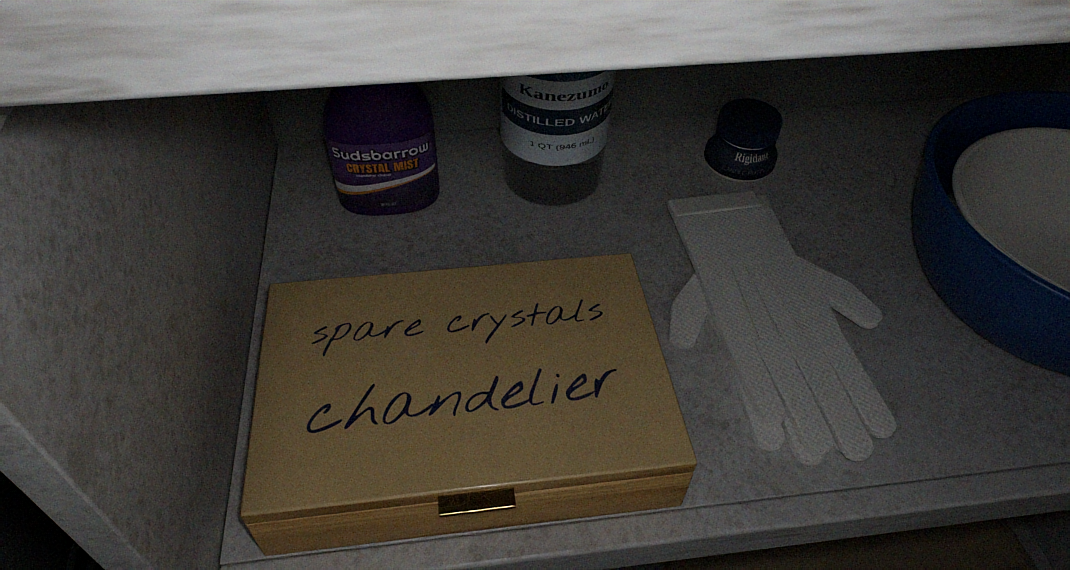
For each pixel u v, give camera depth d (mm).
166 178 388
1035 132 556
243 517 378
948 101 723
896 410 487
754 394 475
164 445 355
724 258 556
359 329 458
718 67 668
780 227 591
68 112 291
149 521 331
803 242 590
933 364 512
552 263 498
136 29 164
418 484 390
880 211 616
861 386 481
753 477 453
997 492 449
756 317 518
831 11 184
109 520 295
